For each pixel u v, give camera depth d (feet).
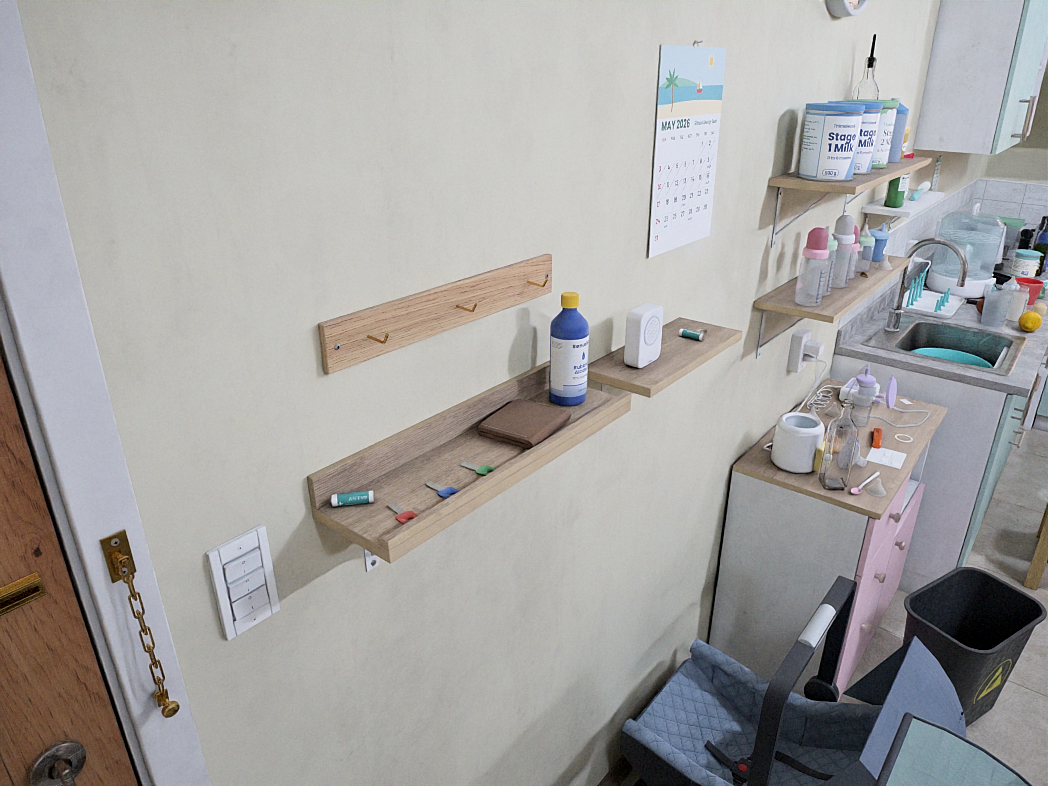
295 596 2.930
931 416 7.467
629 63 3.793
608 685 5.721
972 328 8.959
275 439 2.662
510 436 3.310
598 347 4.279
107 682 2.391
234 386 2.474
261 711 2.942
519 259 3.499
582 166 3.703
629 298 4.417
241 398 2.507
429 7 2.700
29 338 1.908
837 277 6.691
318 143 2.486
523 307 3.620
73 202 1.943
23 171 1.799
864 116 5.636
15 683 2.145
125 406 2.197
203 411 2.406
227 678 2.764
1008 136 8.971
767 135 5.409
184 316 2.272
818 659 6.649
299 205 2.491
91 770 2.413
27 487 2.039
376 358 2.947
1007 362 7.929
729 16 4.500
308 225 2.539
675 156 4.383
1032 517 10.275
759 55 4.967
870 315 9.217
